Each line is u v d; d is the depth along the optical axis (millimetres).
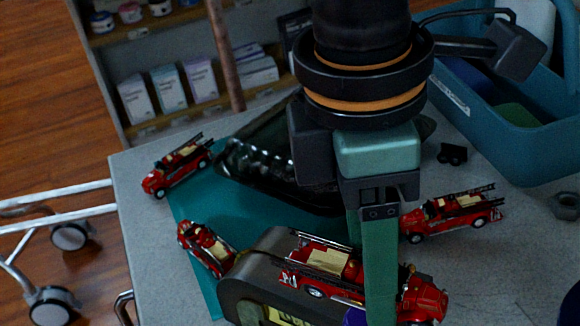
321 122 314
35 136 2507
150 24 1940
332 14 283
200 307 678
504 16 866
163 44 2306
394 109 302
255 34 2406
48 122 2581
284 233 621
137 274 734
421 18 943
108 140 2394
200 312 672
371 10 277
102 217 2025
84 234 1883
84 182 2198
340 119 305
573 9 700
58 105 2685
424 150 831
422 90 313
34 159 2372
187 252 748
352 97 292
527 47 319
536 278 636
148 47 2293
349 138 305
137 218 816
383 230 337
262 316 593
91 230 1906
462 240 693
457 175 781
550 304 609
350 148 300
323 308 540
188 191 842
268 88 2194
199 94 2165
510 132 694
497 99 890
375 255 348
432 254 684
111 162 930
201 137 888
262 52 2298
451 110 841
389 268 355
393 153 303
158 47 2305
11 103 2771
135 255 760
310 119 329
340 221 747
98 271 1828
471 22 929
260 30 2405
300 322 580
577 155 724
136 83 2069
